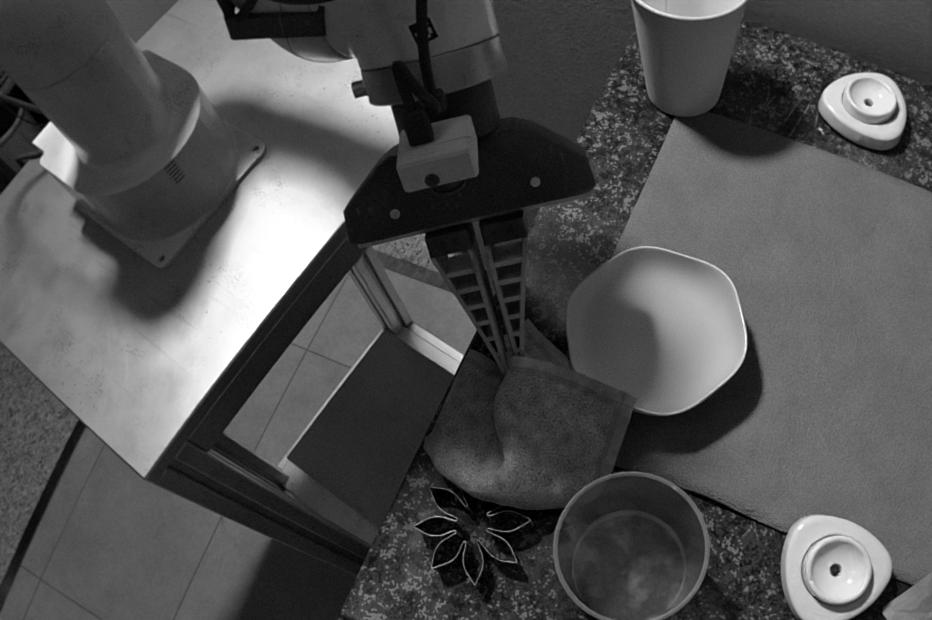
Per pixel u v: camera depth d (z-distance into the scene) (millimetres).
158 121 526
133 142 518
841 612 491
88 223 612
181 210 575
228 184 603
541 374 513
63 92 448
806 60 634
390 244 1651
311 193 601
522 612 524
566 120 947
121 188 528
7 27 382
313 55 407
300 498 1353
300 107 627
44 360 579
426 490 551
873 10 604
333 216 593
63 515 1532
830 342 560
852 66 630
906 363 552
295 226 593
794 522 525
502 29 831
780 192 595
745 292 574
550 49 833
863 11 610
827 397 549
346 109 622
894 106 585
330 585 1459
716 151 608
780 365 556
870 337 559
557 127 969
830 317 565
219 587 1471
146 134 522
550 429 518
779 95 625
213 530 1503
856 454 536
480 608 526
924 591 505
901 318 562
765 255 581
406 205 447
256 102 633
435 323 1591
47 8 391
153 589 1477
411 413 1274
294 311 603
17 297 598
